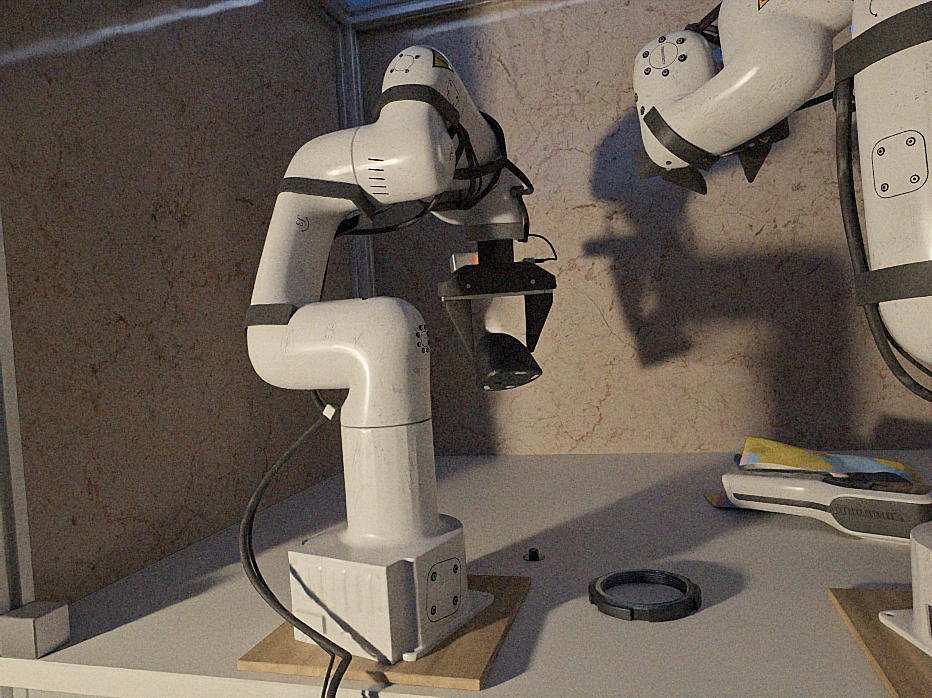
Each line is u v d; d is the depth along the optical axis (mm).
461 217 893
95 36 775
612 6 1264
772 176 1204
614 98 1272
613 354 1295
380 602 509
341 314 570
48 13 715
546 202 1316
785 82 536
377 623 512
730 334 1236
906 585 608
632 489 1018
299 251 645
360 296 1400
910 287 388
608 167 1281
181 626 624
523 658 521
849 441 1191
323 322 572
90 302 748
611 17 1266
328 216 679
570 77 1292
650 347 1276
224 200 994
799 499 771
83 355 734
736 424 1241
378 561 518
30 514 663
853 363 1183
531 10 1306
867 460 807
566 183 1304
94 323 751
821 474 829
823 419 1200
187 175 917
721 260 1234
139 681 543
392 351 552
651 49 627
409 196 662
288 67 1197
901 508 697
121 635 613
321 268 676
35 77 696
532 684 482
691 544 756
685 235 1249
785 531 779
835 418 1195
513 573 703
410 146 627
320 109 1306
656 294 1268
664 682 473
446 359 1388
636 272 1276
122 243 798
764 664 489
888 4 389
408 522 561
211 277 955
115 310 782
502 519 904
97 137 770
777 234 1206
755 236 1216
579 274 1305
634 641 537
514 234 873
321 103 1312
